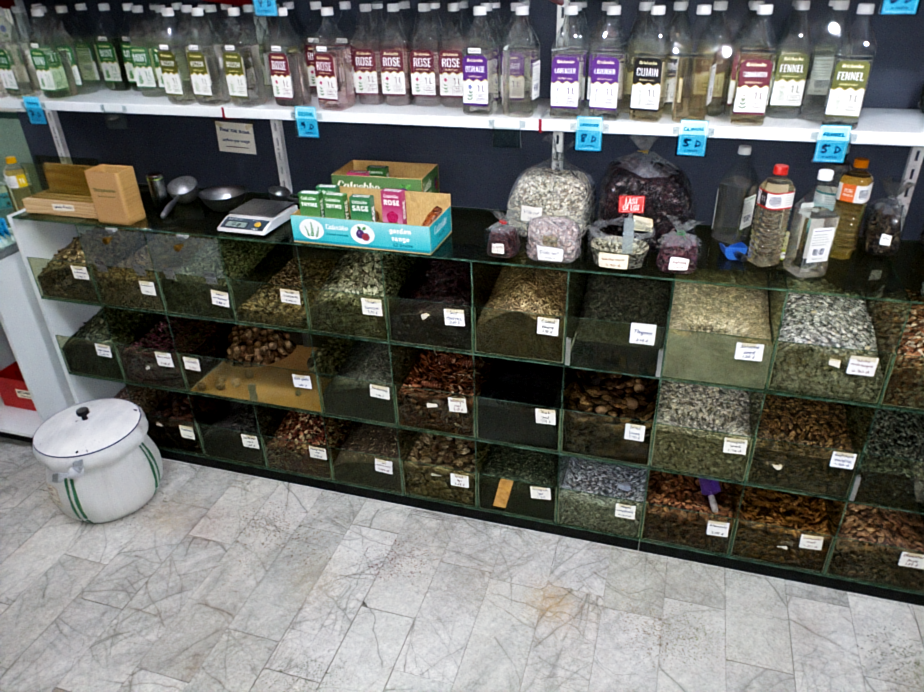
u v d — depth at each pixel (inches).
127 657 81.66
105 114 104.10
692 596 86.66
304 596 88.46
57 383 111.89
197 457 110.34
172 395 113.66
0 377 116.96
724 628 82.61
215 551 95.42
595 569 90.79
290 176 100.06
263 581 90.72
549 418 86.50
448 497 98.59
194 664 80.59
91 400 103.94
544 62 82.65
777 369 75.16
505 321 81.94
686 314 81.25
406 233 80.02
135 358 103.72
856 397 73.99
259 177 101.63
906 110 72.81
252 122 97.65
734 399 87.63
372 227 80.98
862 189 71.81
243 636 83.64
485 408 89.12
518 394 91.83
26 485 108.32
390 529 97.99
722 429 84.42
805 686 76.03
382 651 81.33
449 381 96.16
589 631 82.79
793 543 85.57
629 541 92.81
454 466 99.67
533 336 81.97
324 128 94.93
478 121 76.36
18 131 110.38
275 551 95.11
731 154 81.57
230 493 105.37
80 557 95.22
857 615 83.59
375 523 99.07
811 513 89.47
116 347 104.87
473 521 98.84
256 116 83.87
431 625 84.18
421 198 85.43
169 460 112.50
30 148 111.33
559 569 90.97
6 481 109.28
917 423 85.89
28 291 104.73
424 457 101.25
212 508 102.70
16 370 121.01
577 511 92.92
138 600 88.70
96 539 98.02
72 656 82.00
